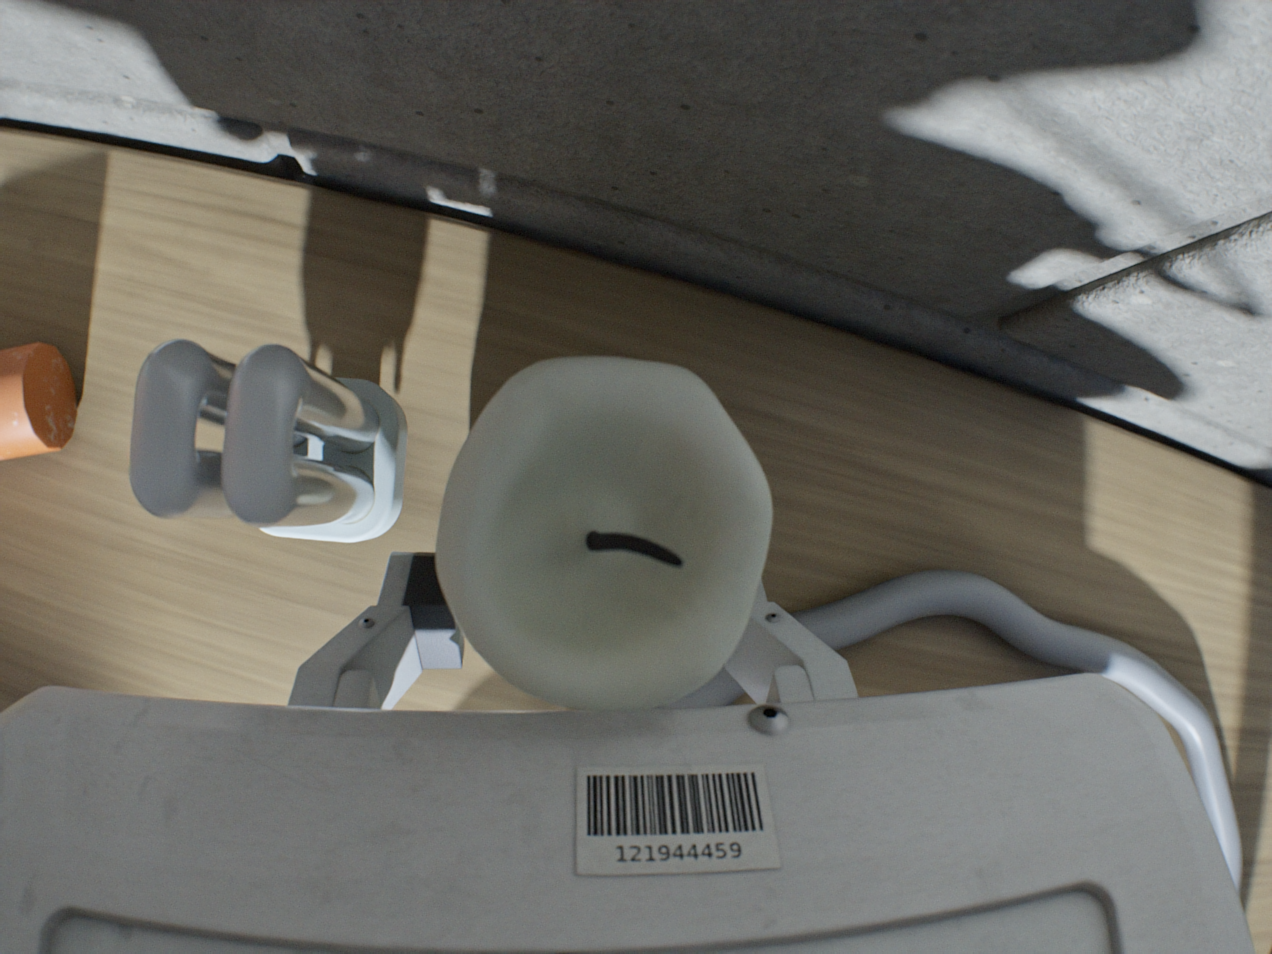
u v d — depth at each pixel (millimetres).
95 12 124
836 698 129
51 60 147
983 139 120
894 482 227
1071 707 118
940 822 101
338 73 145
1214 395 197
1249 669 253
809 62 113
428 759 104
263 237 198
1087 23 85
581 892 91
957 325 217
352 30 127
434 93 148
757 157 148
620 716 115
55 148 187
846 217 165
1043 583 235
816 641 140
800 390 223
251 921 81
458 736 108
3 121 189
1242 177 103
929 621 227
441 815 98
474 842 95
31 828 84
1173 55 84
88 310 188
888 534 226
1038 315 188
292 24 127
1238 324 150
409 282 205
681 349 218
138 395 98
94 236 189
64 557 184
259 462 100
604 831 98
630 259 224
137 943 77
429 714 112
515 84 139
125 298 190
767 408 221
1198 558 249
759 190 163
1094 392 230
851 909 90
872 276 194
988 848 97
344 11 121
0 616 178
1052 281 166
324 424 125
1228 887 89
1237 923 84
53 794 89
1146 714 117
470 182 195
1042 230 144
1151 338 175
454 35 125
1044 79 99
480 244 209
